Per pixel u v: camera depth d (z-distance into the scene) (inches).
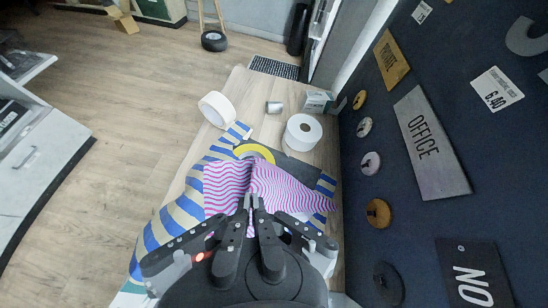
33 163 24.47
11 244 23.04
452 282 4.78
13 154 21.49
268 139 15.70
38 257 24.25
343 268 11.23
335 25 25.54
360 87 14.70
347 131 15.54
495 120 4.67
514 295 3.37
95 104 41.71
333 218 12.94
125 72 49.51
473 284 4.23
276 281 2.56
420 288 5.84
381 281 7.53
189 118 44.91
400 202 7.80
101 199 31.07
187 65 56.17
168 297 2.17
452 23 6.65
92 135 37.27
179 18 65.79
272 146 15.37
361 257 9.65
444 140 6.15
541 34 3.64
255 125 16.28
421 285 5.83
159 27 65.96
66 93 41.74
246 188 10.34
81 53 50.64
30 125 23.12
